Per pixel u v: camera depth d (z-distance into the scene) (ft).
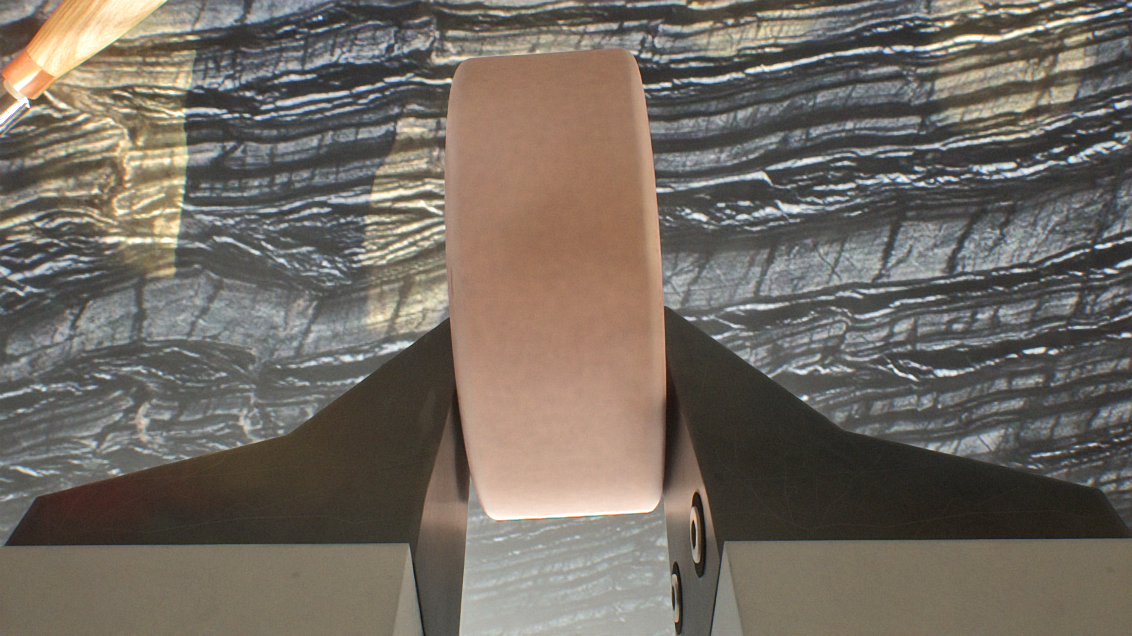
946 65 1.178
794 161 1.176
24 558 0.244
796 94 1.166
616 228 0.328
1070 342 1.232
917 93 1.179
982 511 0.264
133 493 0.275
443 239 1.152
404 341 1.162
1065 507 0.265
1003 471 0.282
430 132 1.136
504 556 1.203
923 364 1.219
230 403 1.153
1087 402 1.243
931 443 1.232
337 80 1.120
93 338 1.131
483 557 1.201
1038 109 1.193
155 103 1.107
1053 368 1.234
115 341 1.134
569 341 0.330
